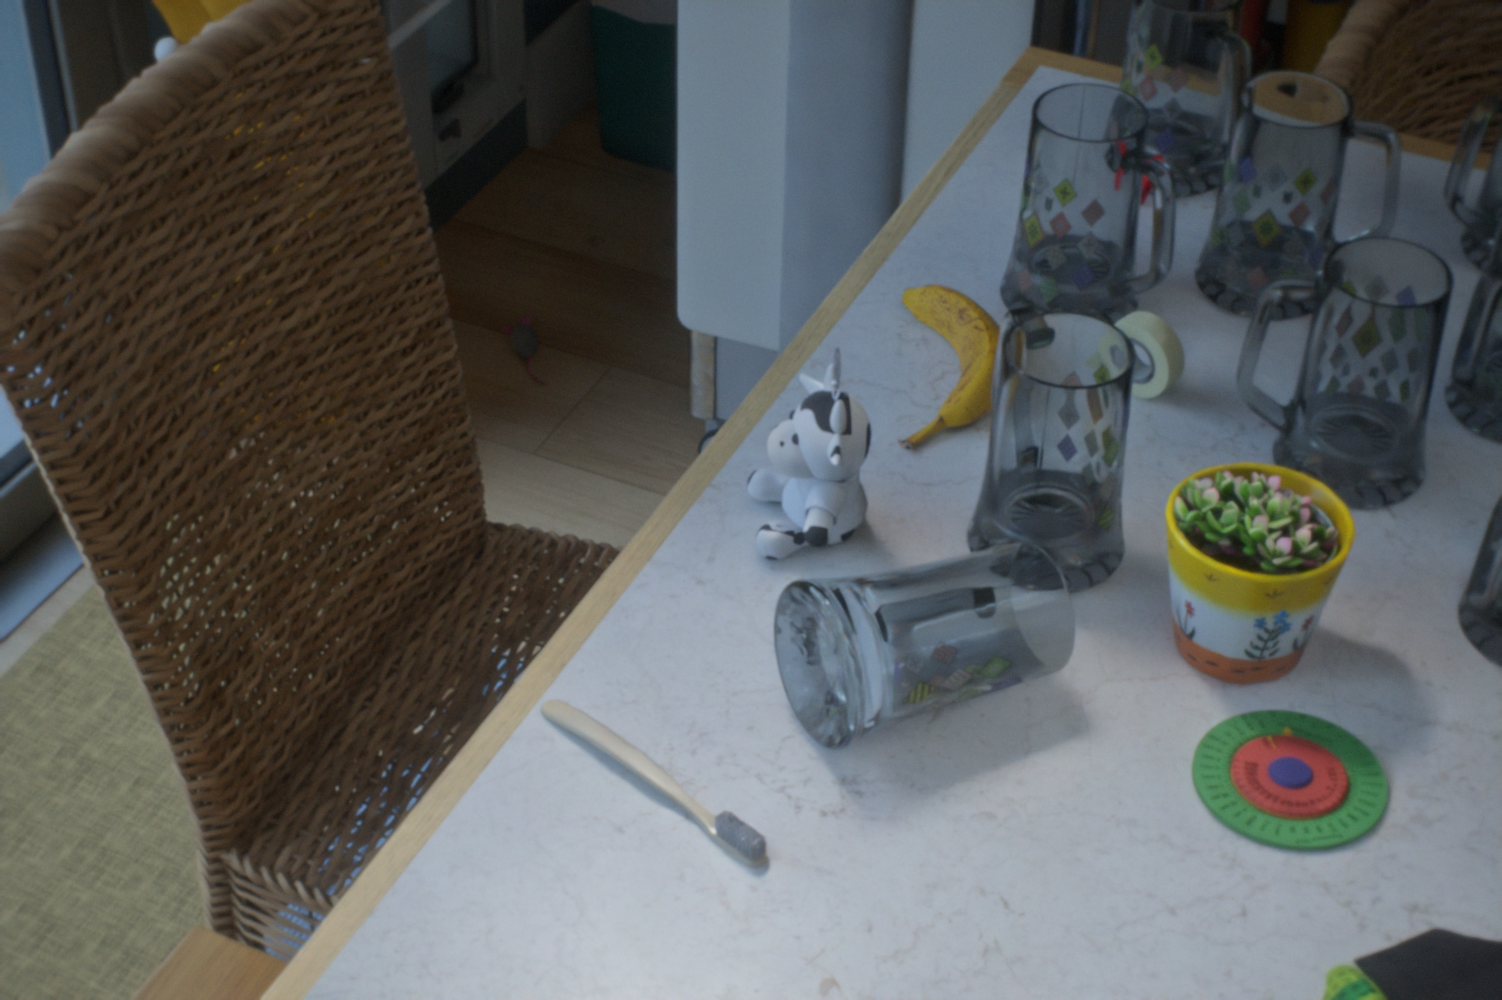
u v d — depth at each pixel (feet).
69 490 5.054
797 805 4.580
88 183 5.046
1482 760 4.693
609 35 10.582
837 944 4.324
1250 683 4.842
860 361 5.654
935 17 7.356
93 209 5.042
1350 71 7.206
